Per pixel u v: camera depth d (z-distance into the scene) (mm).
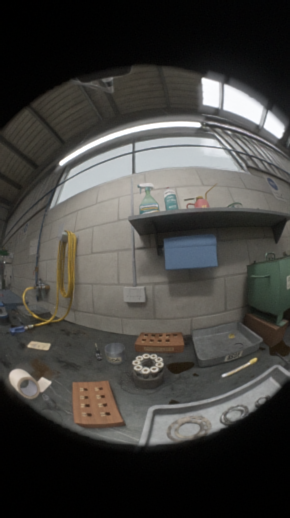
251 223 450
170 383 185
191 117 846
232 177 568
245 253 489
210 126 677
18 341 193
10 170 926
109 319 598
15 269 1060
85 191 839
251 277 338
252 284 358
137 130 453
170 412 69
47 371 140
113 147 1007
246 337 275
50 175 1242
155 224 505
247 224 470
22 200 1506
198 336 428
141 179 716
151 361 240
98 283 650
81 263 703
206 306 500
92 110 819
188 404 76
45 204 966
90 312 634
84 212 781
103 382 162
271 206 458
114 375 226
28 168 1362
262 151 491
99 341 446
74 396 80
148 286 585
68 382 138
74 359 266
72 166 1152
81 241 735
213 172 607
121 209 701
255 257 467
